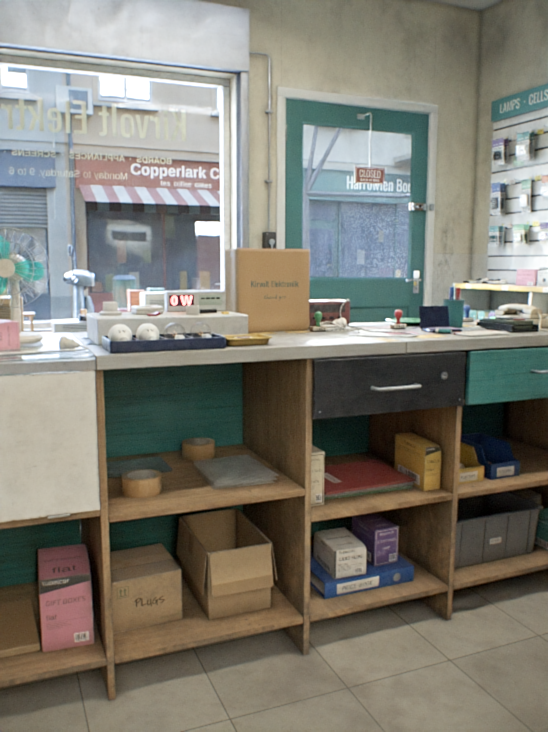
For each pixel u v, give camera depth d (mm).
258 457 2132
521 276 3855
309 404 1798
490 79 4332
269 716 1641
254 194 3950
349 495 2005
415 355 1879
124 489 1766
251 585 1874
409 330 2180
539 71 3939
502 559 2260
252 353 1693
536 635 2005
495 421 2715
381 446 2405
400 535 2317
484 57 4372
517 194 4129
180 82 3809
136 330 1768
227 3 3734
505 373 2013
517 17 4076
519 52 4079
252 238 3983
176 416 2194
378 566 2096
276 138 3954
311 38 3952
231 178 3960
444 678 1795
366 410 1842
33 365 1496
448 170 4443
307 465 1822
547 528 2319
